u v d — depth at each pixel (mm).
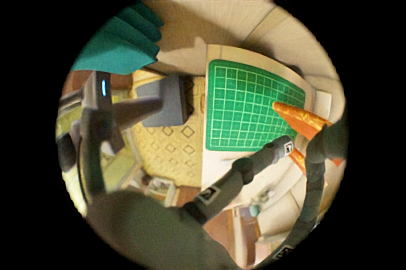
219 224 944
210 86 177
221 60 148
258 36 106
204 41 199
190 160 1365
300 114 90
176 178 1635
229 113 200
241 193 512
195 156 1320
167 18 67
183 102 794
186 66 499
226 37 161
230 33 136
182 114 755
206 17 79
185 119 854
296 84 137
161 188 1660
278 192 310
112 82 515
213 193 53
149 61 124
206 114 208
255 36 112
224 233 767
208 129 221
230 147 241
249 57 137
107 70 74
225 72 160
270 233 178
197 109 1012
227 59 148
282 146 68
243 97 181
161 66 435
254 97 177
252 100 181
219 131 222
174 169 1504
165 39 161
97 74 85
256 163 68
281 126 200
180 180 1655
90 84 83
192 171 1485
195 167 1431
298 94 147
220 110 199
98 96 120
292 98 158
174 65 455
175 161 1404
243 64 146
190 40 190
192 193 1551
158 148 1311
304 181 171
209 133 226
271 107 182
